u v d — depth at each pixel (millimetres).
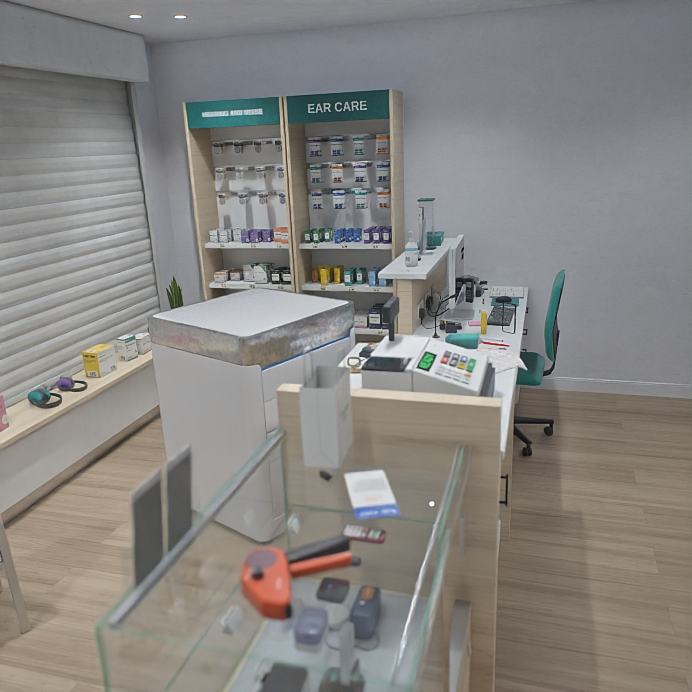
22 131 3630
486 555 1888
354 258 4769
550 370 3725
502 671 2238
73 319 4034
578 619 2461
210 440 3008
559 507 3193
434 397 1819
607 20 3911
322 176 4592
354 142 4409
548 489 3357
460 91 4257
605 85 4012
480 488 1830
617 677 2198
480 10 4030
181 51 4716
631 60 3936
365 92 4097
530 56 4082
